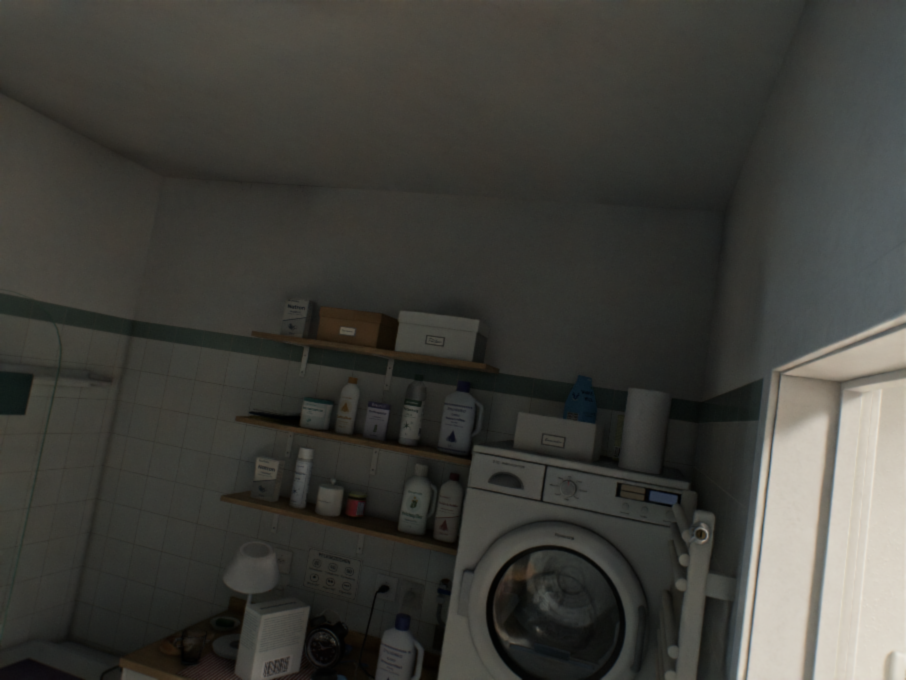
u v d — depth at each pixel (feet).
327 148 7.570
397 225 8.740
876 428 3.002
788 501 3.049
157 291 9.688
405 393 8.381
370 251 8.800
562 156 6.709
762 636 3.005
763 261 4.165
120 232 9.302
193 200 9.728
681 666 3.582
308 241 9.087
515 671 5.608
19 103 7.655
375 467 8.346
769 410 3.136
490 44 4.815
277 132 7.309
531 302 8.089
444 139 6.752
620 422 6.898
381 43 5.044
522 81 5.289
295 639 7.064
